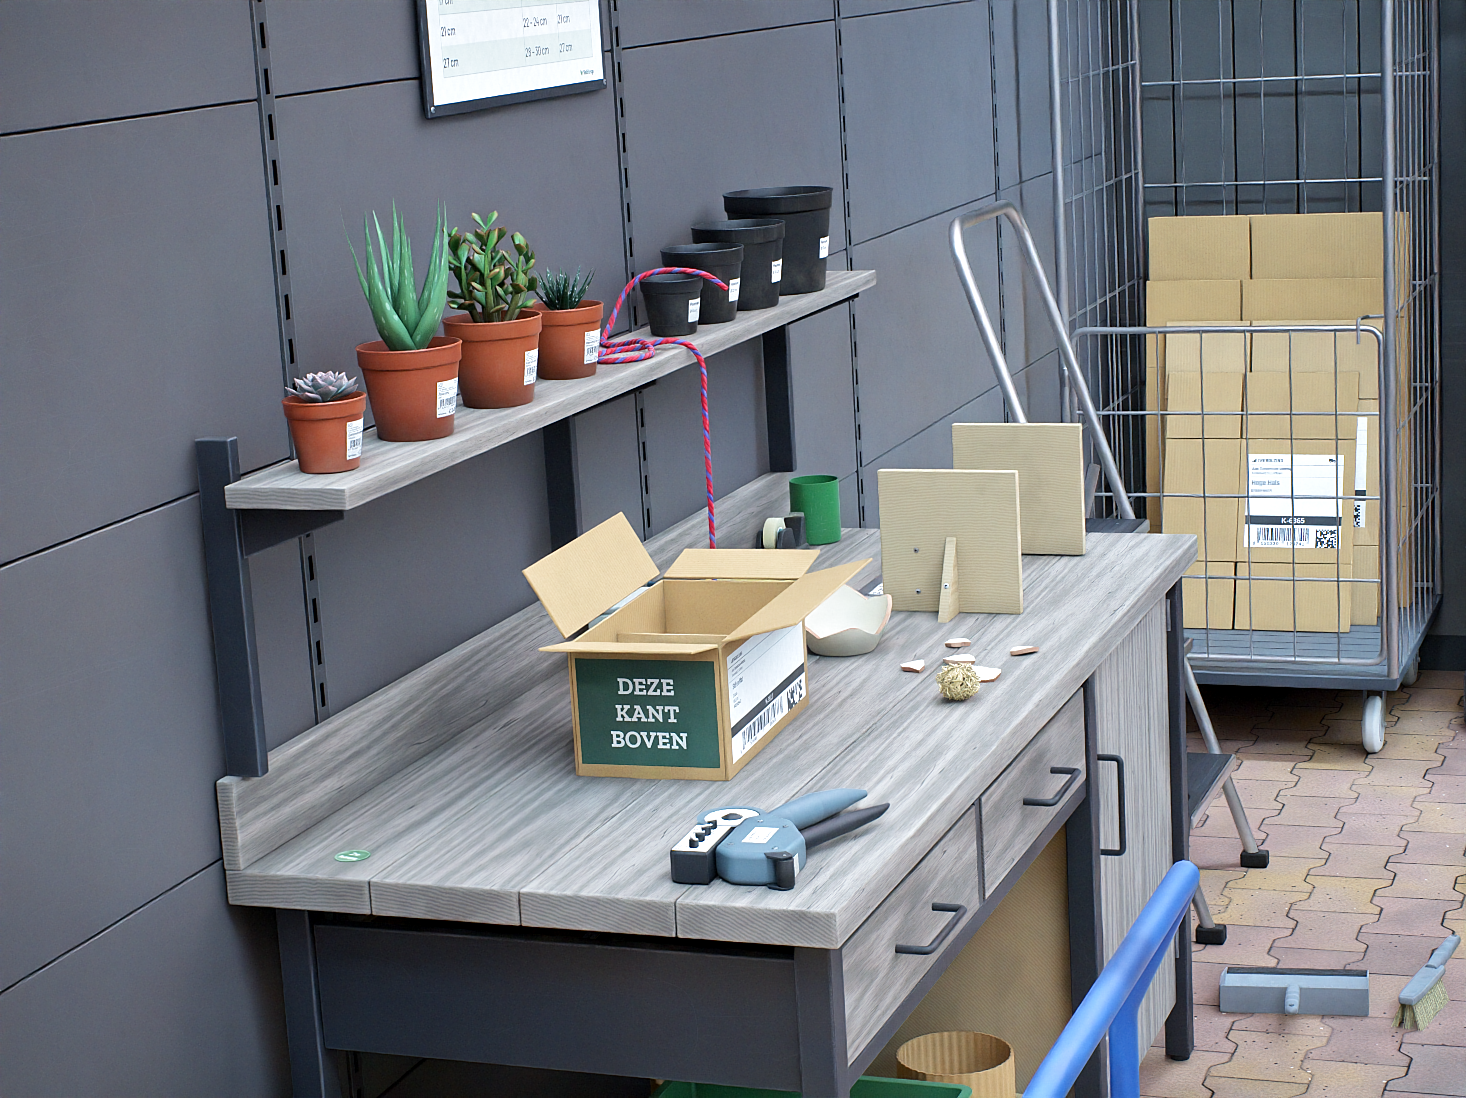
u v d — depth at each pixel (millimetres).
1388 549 5993
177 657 2985
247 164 3100
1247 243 6624
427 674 3470
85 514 2822
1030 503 4360
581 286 3586
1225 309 6628
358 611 3356
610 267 4042
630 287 3908
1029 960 4047
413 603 3488
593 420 3993
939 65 5535
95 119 2824
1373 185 6654
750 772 3319
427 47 3466
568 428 3800
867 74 5116
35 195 2731
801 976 2887
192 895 3023
